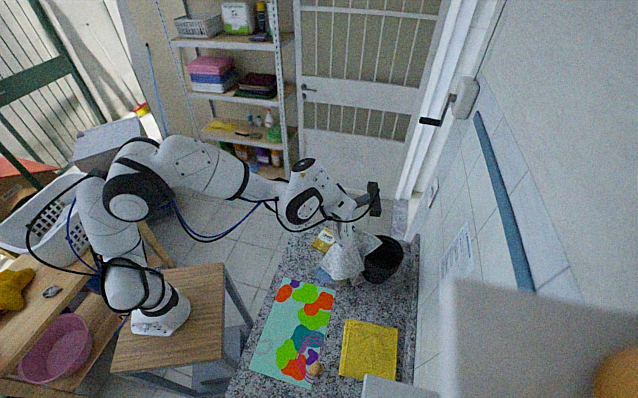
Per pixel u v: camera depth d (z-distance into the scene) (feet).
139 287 2.109
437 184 3.336
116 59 11.417
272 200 2.404
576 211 1.010
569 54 1.196
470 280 0.541
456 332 0.469
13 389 3.387
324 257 3.694
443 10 4.580
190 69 6.709
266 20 6.216
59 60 8.425
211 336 2.942
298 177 2.286
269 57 6.894
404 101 6.061
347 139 7.294
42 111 9.056
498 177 1.711
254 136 7.787
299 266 3.662
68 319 5.006
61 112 9.710
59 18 8.829
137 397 4.821
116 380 5.008
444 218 2.762
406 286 3.435
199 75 6.778
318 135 7.435
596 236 0.890
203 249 7.248
